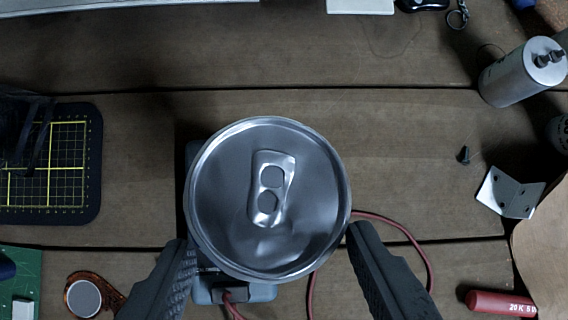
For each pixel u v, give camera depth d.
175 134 0.385
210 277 0.339
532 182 0.392
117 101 0.387
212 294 0.316
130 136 0.383
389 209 0.384
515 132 0.399
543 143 0.398
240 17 0.403
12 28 0.394
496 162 0.394
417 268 0.377
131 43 0.396
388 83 0.402
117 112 0.386
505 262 0.381
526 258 0.378
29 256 0.359
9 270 0.345
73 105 0.382
